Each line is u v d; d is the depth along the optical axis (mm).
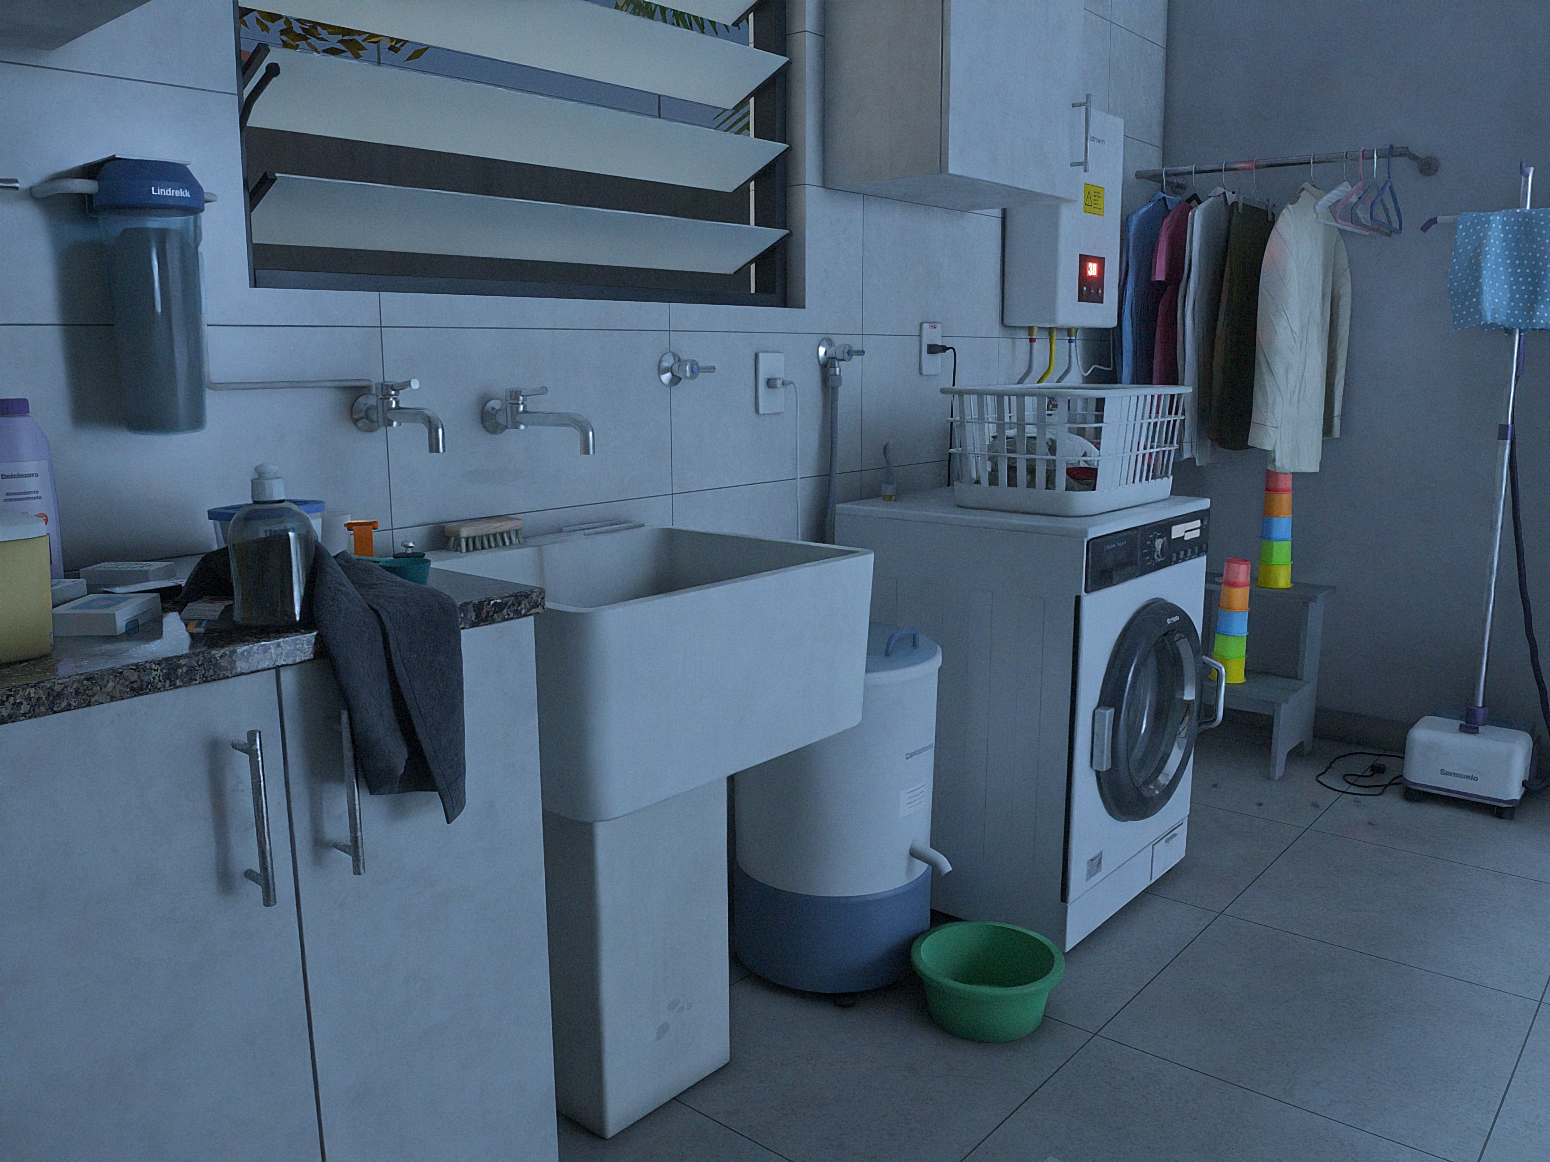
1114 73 3437
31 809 973
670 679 1522
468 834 1323
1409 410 3390
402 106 1819
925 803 2208
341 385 1705
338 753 1188
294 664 1127
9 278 1378
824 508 2624
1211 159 3648
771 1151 1766
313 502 1430
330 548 1478
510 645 1338
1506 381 2974
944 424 2953
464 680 1295
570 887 1752
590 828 1702
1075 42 2629
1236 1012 2129
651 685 1498
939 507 2452
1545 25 3031
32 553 1012
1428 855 2789
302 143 7425
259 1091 1160
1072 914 2311
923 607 2411
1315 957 2321
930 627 2407
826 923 2148
